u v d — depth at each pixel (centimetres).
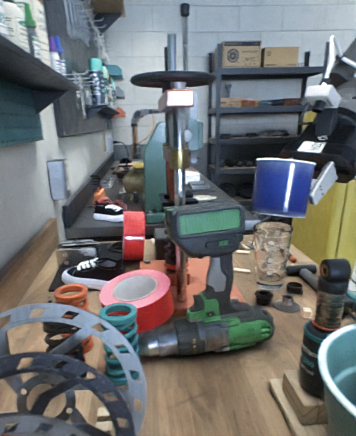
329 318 38.3
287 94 366.8
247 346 55.9
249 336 54.5
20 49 46.9
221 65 313.5
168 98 55.8
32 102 89.0
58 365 47.8
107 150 308.2
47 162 107.9
